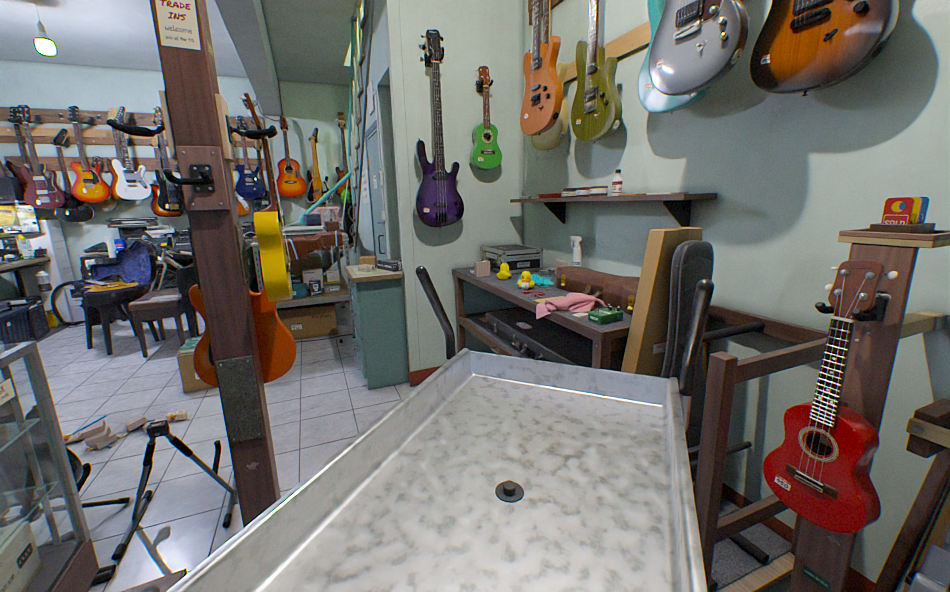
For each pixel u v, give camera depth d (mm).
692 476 1414
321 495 701
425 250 2605
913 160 1003
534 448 895
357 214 4408
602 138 1860
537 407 1071
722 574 1260
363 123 3356
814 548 1029
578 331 1455
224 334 1192
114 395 2752
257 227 1154
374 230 3521
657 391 1056
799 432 938
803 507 942
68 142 4477
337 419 2357
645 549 632
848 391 927
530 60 2005
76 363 3357
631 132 1835
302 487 666
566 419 1009
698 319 817
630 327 1373
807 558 1047
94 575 1292
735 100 1390
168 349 3626
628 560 614
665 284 1317
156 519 1637
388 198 2921
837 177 1149
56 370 3220
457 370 1191
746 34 1073
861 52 974
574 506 724
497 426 987
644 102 1586
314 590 581
